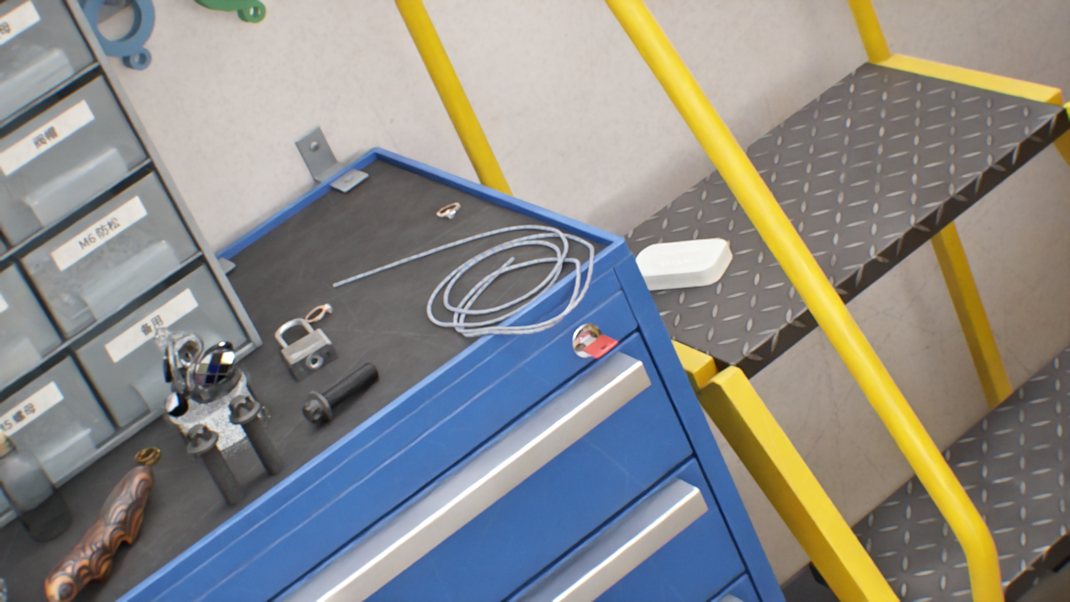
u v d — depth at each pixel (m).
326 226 1.995
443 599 1.708
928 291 2.575
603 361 1.738
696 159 2.341
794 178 2.128
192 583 1.582
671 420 1.790
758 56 2.353
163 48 1.979
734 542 1.866
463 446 1.684
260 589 1.615
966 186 1.986
